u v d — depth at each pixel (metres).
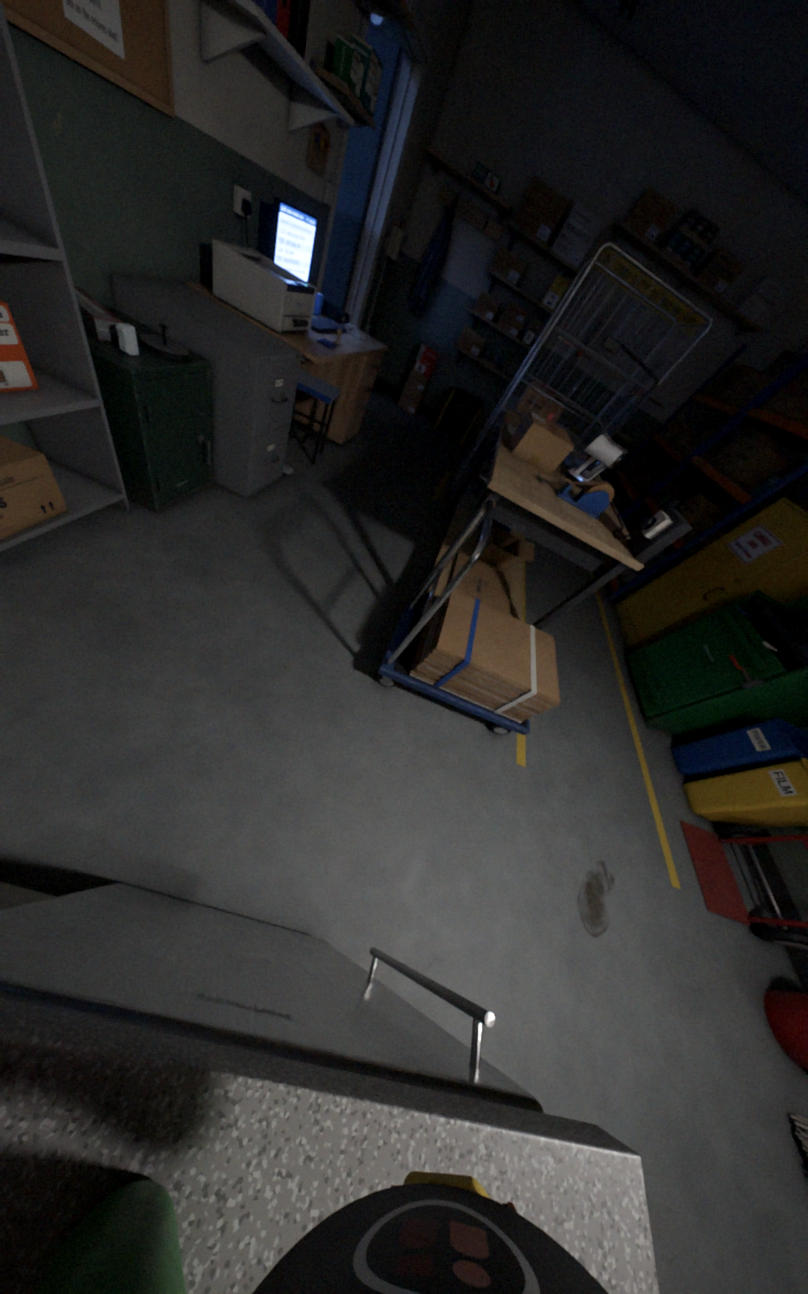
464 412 4.252
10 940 0.288
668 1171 0.909
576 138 2.675
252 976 0.389
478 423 4.308
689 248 2.796
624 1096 0.968
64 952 0.297
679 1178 0.909
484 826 1.292
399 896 1.042
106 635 1.159
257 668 1.309
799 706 1.740
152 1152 0.172
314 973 0.490
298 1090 0.202
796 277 2.932
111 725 1.011
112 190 1.162
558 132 2.673
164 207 1.329
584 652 2.369
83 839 0.845
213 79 1.257
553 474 1.627
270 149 1.601
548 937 1.143
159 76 1.109
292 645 1.436
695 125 2.526
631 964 1.200
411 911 1.031
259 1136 0.188
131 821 0.900
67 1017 0.203
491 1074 0.313
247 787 1.055
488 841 1.262
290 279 1.705
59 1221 0.154
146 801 0.937
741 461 2.637
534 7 2.341
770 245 2.841
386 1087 0.234
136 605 1.267
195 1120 0.183
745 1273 0.851
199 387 1.415
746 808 1.627
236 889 0.902
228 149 1.432
